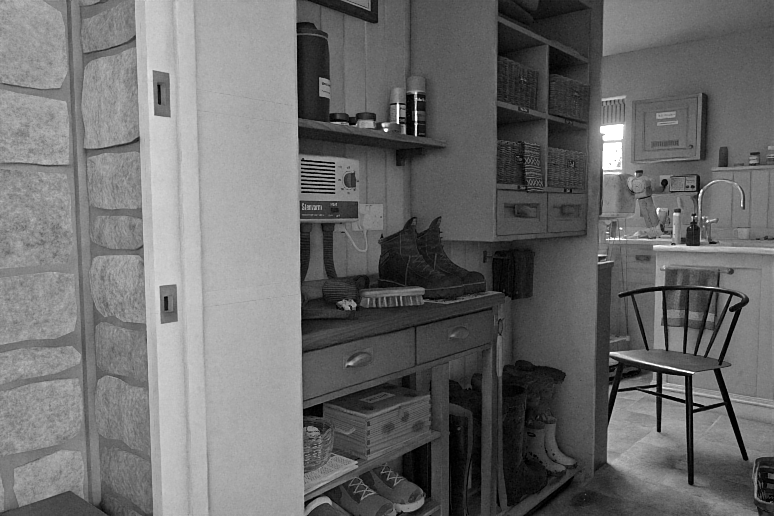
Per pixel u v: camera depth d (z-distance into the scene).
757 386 3.275
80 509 1.066
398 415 1.607
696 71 4.617
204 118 1.033
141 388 1.053
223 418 1.089
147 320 0.999
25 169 1.081
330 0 1.799
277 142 1.154
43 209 1.096
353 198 1.801
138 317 1.041
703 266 3.416
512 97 2.022
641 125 4.745
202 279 1.044
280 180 1.163
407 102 2.048
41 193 1.095
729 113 4.494
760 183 4.343
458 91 2.001
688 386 2.547
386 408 1.578
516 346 2.768
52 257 1.116
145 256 0.991
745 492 2.436
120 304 1.077
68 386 1.145
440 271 1.917
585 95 2.388
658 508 2.308
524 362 2.650
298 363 1.219
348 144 1.915
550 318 2.653
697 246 3.439
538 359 2.702
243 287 1.109
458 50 1.991
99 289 1.113
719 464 2.709
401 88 1.985
